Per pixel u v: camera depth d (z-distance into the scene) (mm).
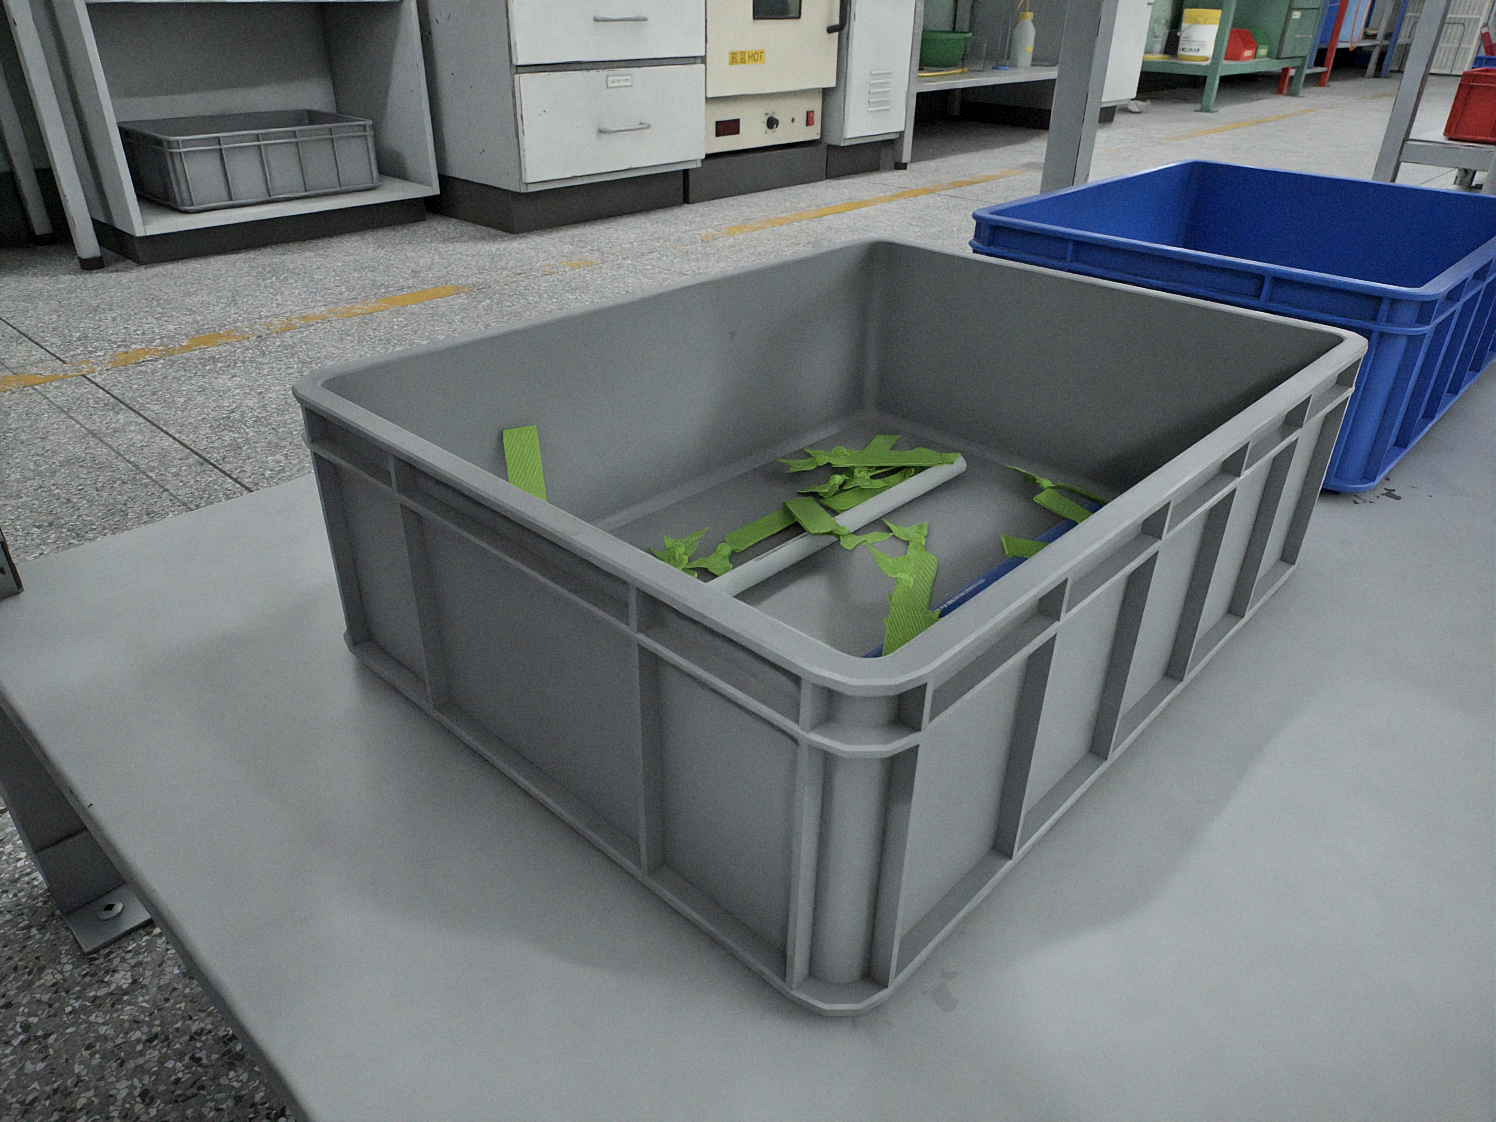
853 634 475
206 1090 498
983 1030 309
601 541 300
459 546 367
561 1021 309
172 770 402
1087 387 594
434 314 1618
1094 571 330
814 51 2503
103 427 1202
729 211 2366
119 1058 512
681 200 2413
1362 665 480
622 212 2298
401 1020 308
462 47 1997
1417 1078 298
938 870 324
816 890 292
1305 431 482
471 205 2179
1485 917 351
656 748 321
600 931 339
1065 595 300
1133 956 334
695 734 306
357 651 453
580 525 308
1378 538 592
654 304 532
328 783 397
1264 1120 287
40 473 1091
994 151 3279
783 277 599
